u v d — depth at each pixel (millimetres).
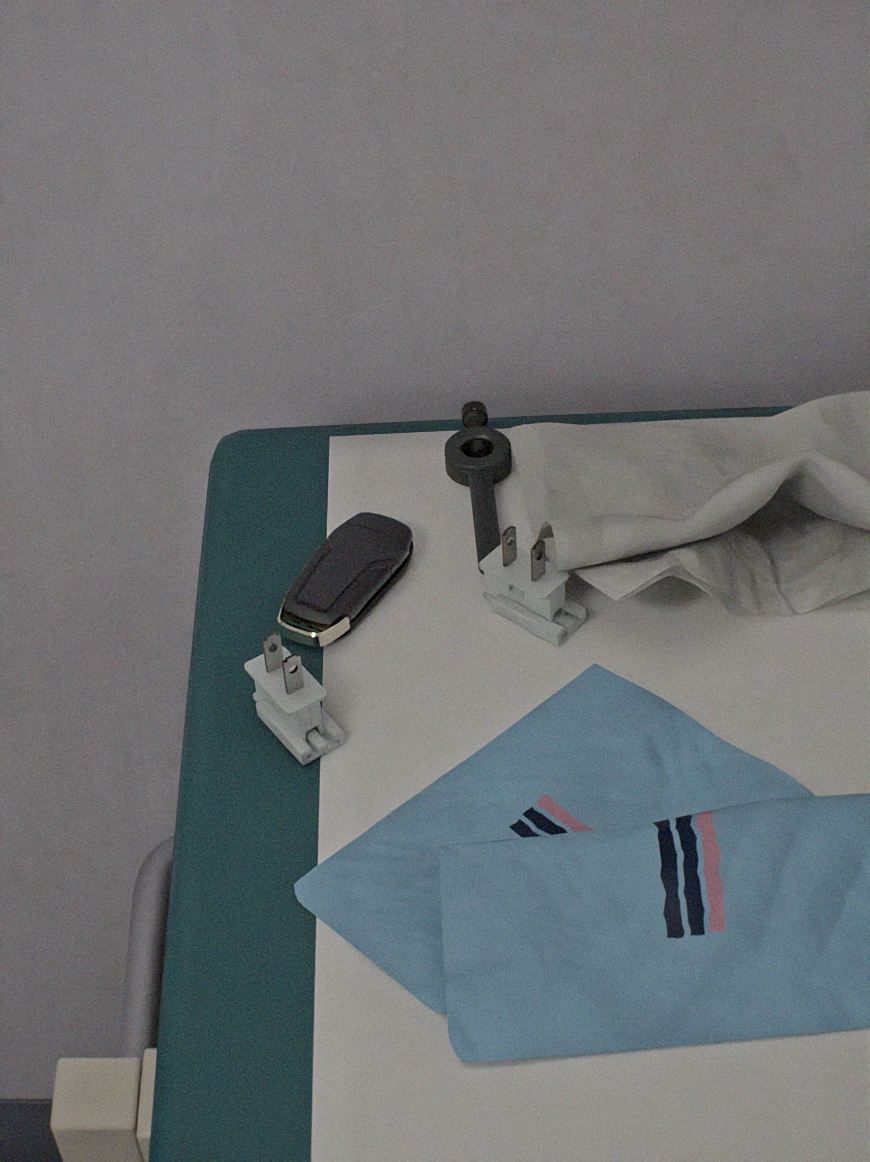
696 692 833
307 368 1031
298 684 812
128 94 923
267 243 980
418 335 1018
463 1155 674
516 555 864
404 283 997
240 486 948
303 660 859
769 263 989
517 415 1052
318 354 1025
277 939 749
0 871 1293
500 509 925
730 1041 703
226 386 1037
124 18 896
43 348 1019
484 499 912
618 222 974
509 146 945
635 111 932
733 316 1011
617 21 900
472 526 918
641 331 1017
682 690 834
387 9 895
